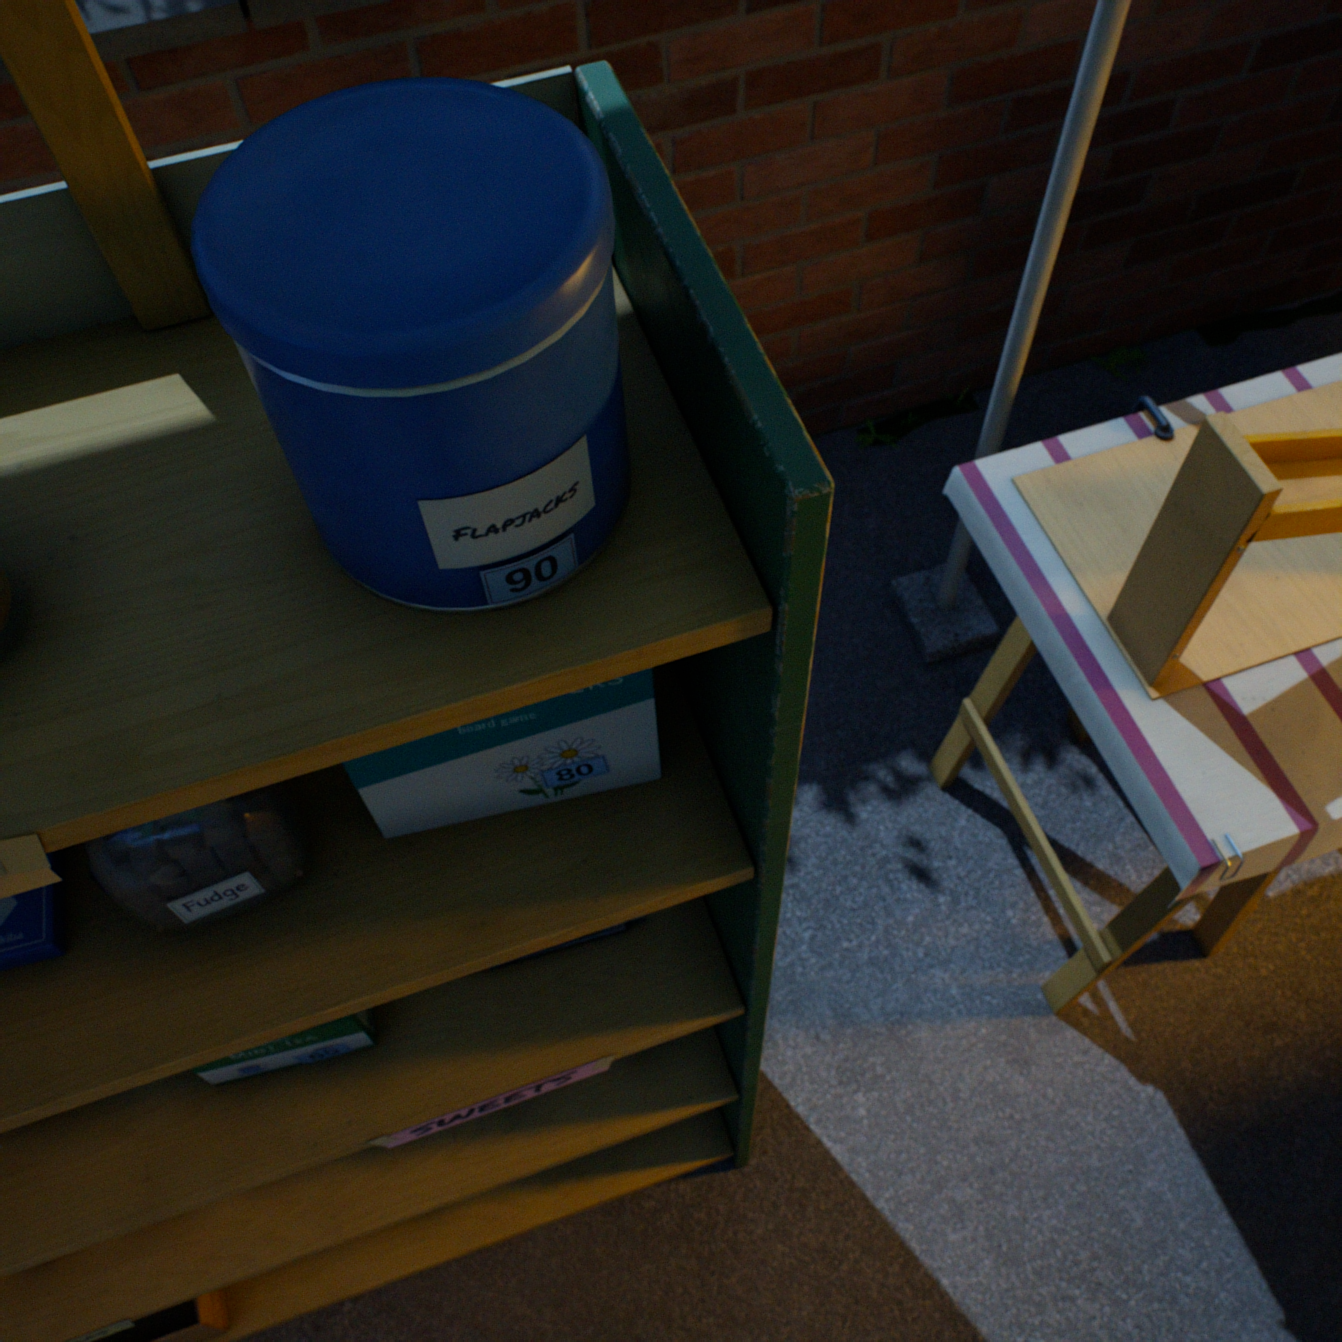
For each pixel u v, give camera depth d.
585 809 0.828
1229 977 1.885
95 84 0.535
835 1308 1.666
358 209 0.451
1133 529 1.405
